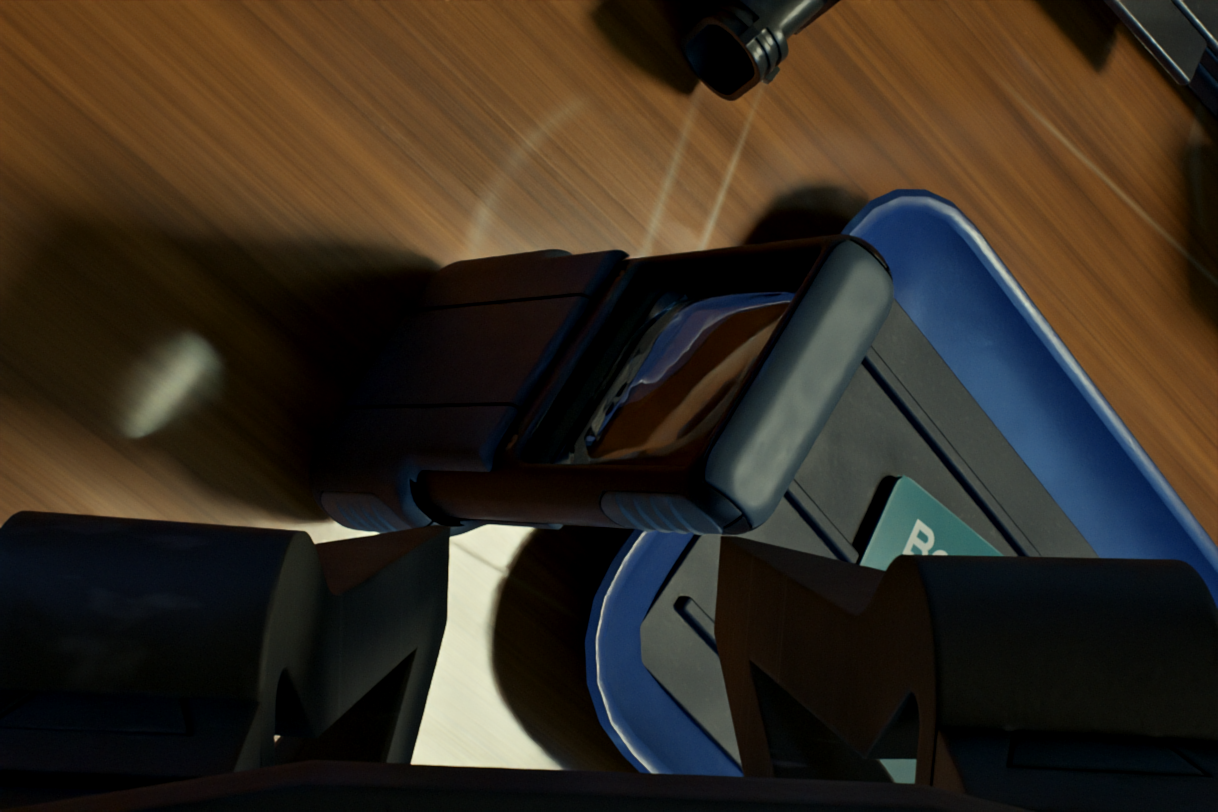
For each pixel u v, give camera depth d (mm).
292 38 323
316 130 325
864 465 383
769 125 377
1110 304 429
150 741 125
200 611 133
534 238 348
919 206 376
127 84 307
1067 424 407
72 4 303
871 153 391
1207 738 134
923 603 137
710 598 362
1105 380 427
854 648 154
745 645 195
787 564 186
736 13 344
